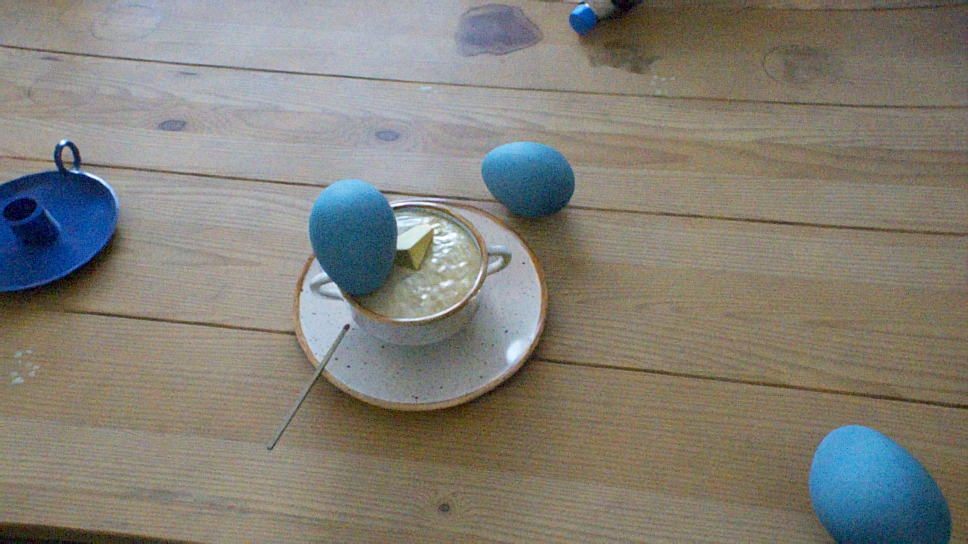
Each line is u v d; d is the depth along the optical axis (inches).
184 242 21.23
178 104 25.24
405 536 15.72
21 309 19.83
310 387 17.04
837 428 17.11
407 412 17.57
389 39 27.44
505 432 17.18
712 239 20.83
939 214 21.18
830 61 25.77
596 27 27.57
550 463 16.68
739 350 18.48
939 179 22.03
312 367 18.44
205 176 23.06
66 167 23.33
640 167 22.77
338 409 17.67
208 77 26.17
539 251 20.71
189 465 16.88
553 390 17.86
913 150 22.84
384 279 16.91
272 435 17.29
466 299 17.00
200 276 20.42
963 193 21.65
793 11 27.74
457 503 16.14
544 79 25.70
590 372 18.16
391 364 18.09
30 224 20.26
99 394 18.13
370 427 17.35
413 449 16.96
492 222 20.71
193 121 24.66
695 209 21.58
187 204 22.21
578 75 25.78
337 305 19.26
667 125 23.97
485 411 17.54
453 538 15.67
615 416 17.39
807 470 16.48
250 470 16.76
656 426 17.21
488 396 17.79
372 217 16.20
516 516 15.93
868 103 24.31
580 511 15.98
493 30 27.60
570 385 17.94
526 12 28.33
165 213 21.98
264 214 21.88
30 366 18.69
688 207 21.64
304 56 26.87
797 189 21.97
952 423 17.17
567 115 24.45
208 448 17.13
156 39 27.68
